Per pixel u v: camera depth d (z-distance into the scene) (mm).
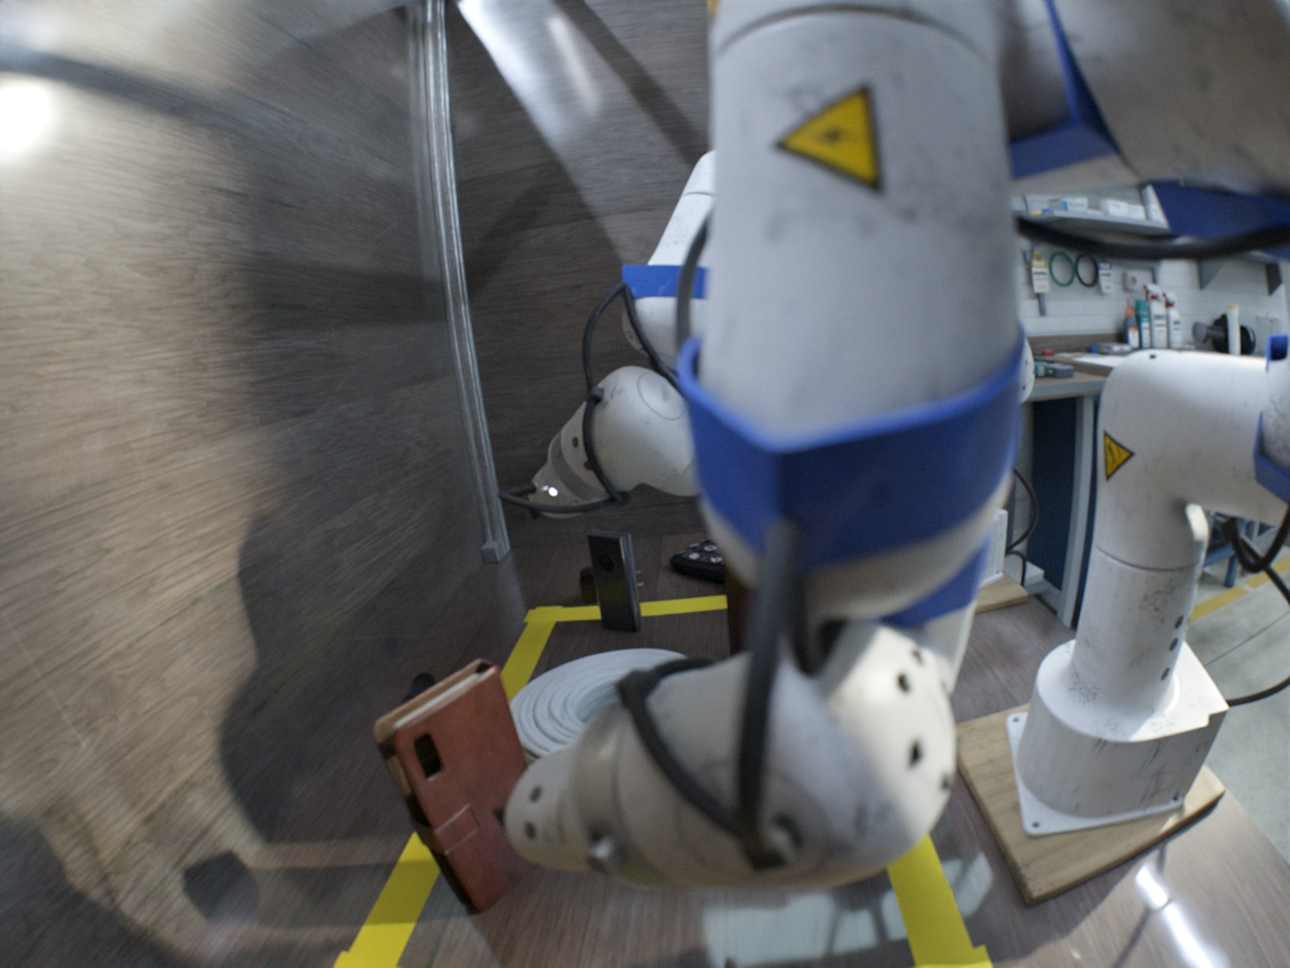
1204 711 184
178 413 321
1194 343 1631
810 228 102
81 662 202
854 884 255
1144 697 210
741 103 111
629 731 163
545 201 830
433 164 801
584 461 452
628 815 145
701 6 736
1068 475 1550
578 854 160
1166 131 86
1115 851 184
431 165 802
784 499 93
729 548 123
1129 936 126
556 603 727
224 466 368
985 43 94
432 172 804
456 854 257
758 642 88
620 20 753
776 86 103
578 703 434
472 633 664
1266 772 523
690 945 235
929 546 100
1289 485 112
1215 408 161
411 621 639
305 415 485
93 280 235
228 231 372
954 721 378
